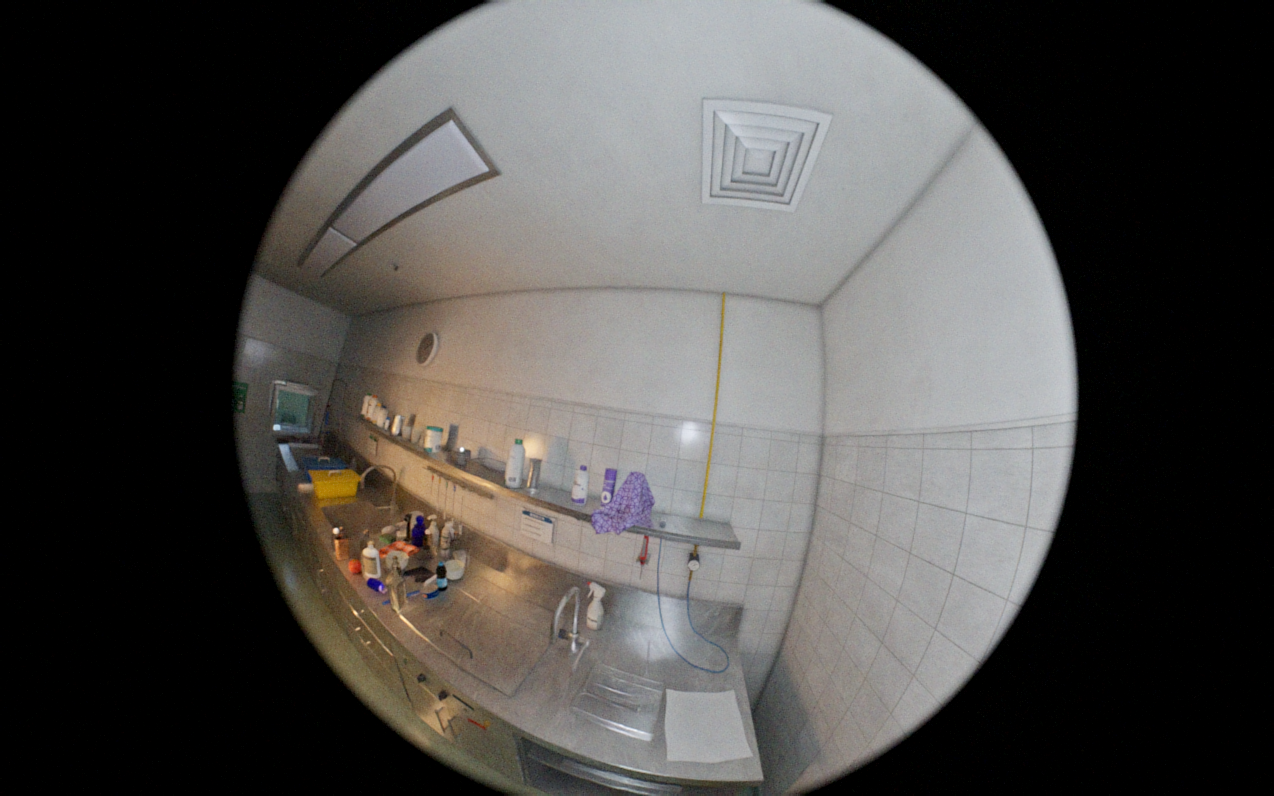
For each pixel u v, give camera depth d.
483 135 0.439
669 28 0.209
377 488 1.368
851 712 0.294
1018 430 0.193
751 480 1.040
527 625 0.770
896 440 0.556
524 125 0.434
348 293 1.376
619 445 1.160
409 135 0.356
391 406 1.509
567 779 0.344
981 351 0.290
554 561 1.096
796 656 0.691
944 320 0.394
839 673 0.434
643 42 0.243
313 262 0.780
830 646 0.540
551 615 0.875
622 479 1.128
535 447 1.225
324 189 0.370
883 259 0.619
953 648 0.165
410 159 0.426
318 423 1.652
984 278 0.259
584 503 0.997
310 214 0.441
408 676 0.410
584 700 0.491
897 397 0.573
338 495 0.989
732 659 0.735
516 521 1.166
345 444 1.566
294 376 1.303
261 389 0.868
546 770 0.365
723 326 1.147
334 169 0.319
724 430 1.100
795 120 0.358
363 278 1.163
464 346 1.447
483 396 1.341
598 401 1.217
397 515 1.202
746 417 1.095
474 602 0.790
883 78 0.173
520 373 1.323
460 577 0.913
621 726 0.393
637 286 1.281
